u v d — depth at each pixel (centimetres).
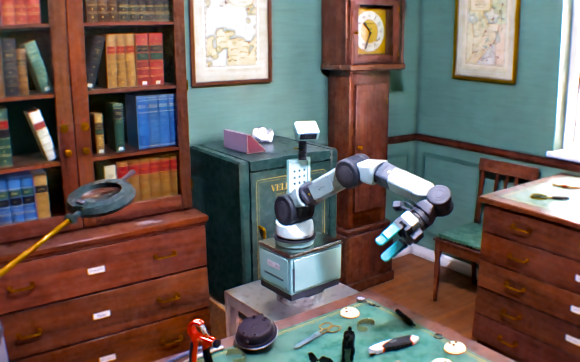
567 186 283.8
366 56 335.6
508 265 265.3
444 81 386.5
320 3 342.6
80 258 236.2
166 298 264.6
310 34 342.8
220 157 278.4
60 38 226.8
